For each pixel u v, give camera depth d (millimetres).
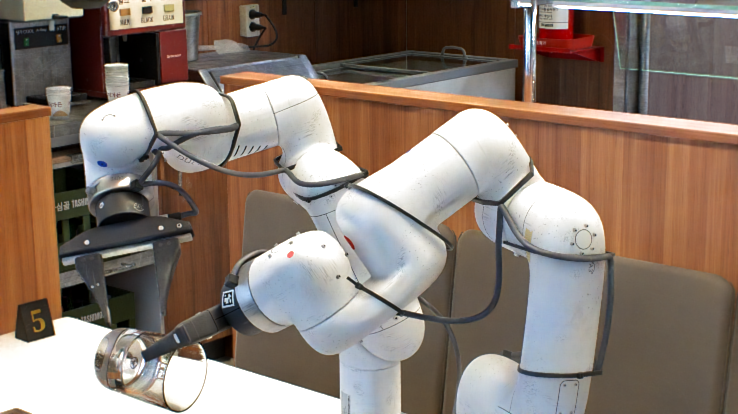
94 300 4694
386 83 5060
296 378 3023
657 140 2413
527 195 1417
